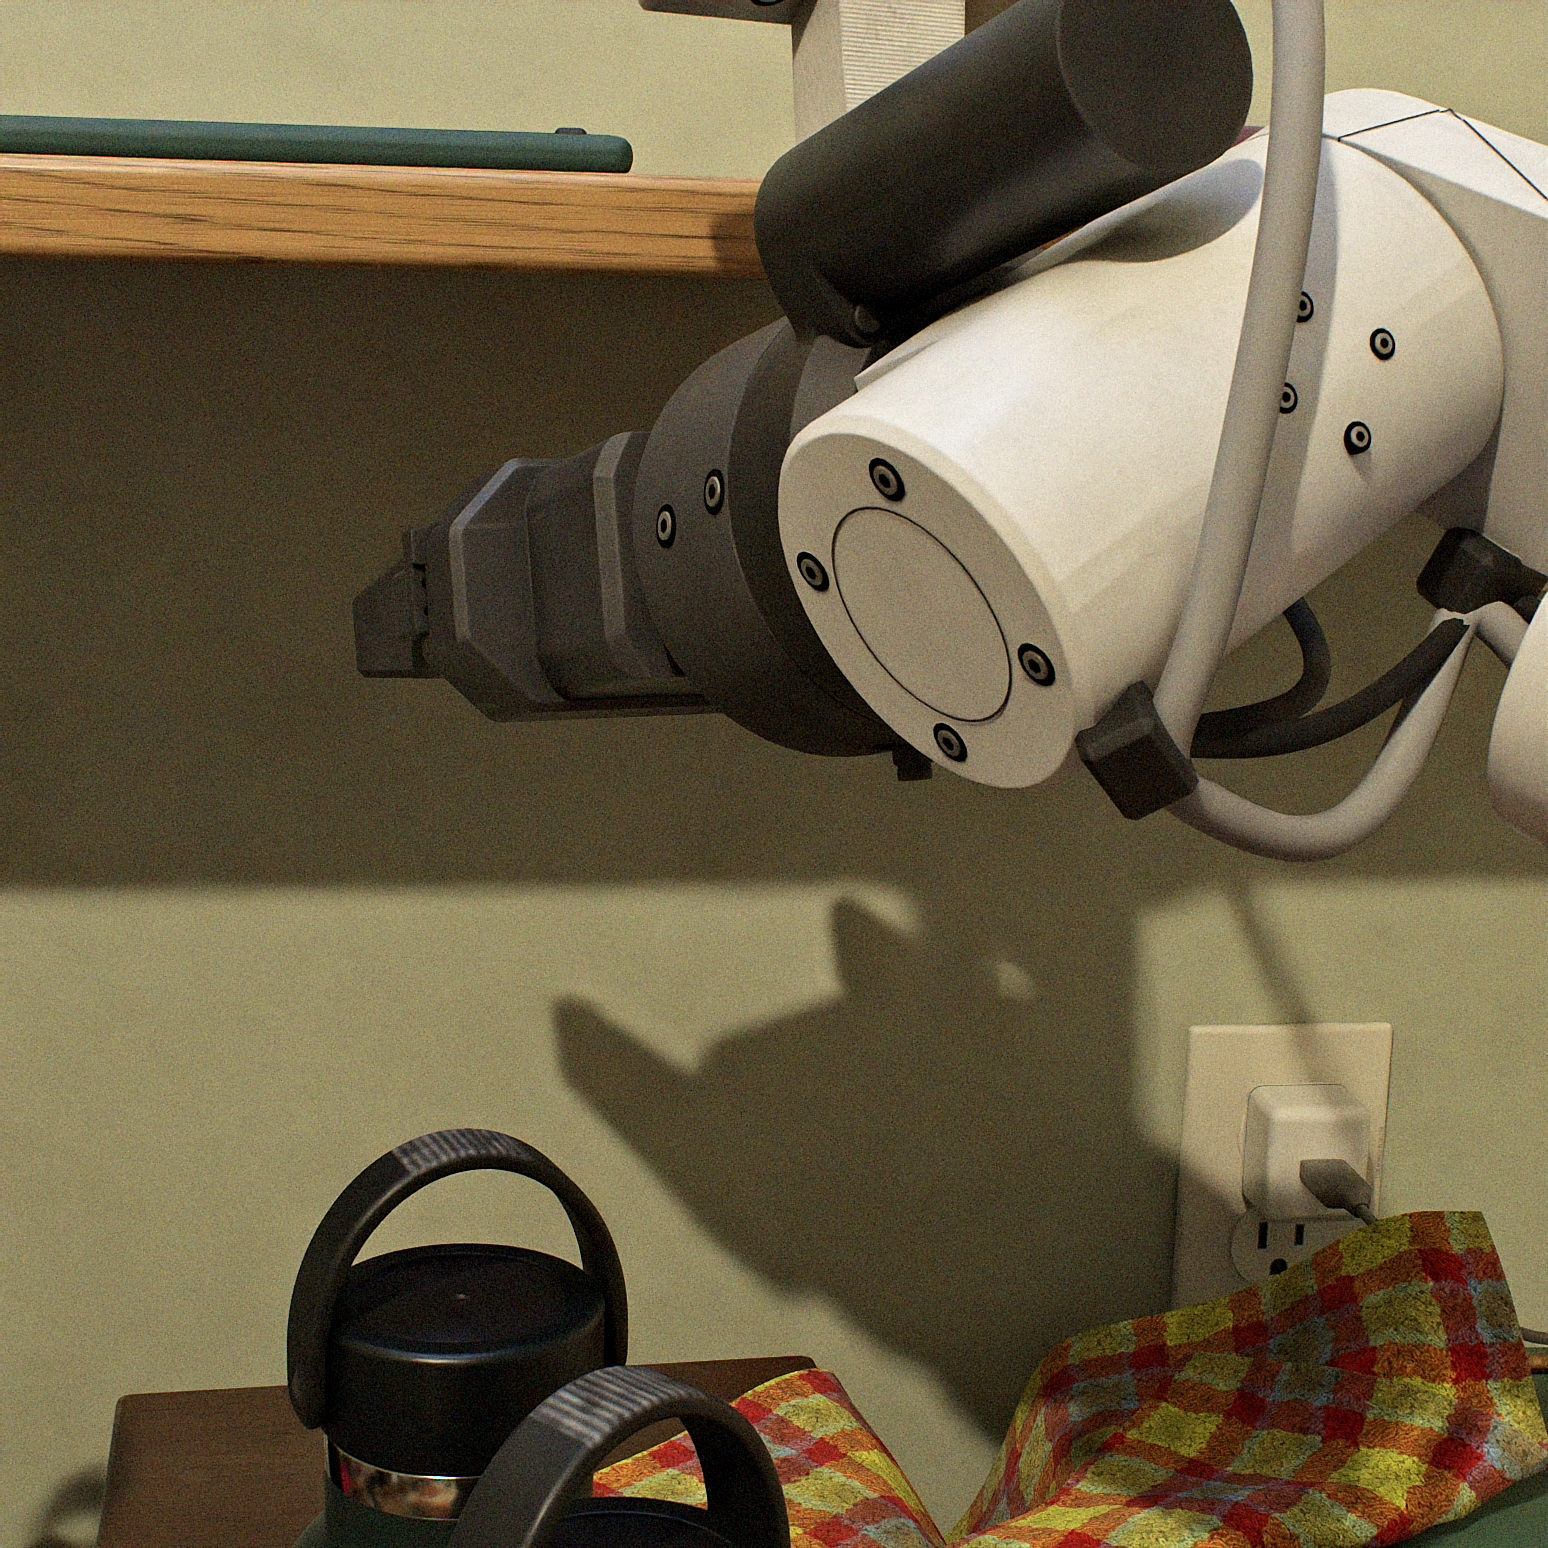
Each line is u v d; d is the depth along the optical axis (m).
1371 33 0.765
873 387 0.363
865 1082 0.814
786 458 0.374
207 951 0.775
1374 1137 0.837
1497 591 0.409
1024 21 0.359
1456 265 0.378
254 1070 0.785
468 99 0.733
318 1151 0.793
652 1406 0.343
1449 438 0.385
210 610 0.753
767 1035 0.806
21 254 0.526
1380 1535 0.660
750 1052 0.806
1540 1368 0.714
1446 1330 0.711
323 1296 0.428
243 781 0.765
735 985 0.801
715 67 0.740
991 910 0.808
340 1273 0.428
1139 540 0.347
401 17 0.725
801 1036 0.808
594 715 0.550
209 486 0.746
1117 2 0.354
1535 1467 0.682
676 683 0.515
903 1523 0.670
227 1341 0.802
